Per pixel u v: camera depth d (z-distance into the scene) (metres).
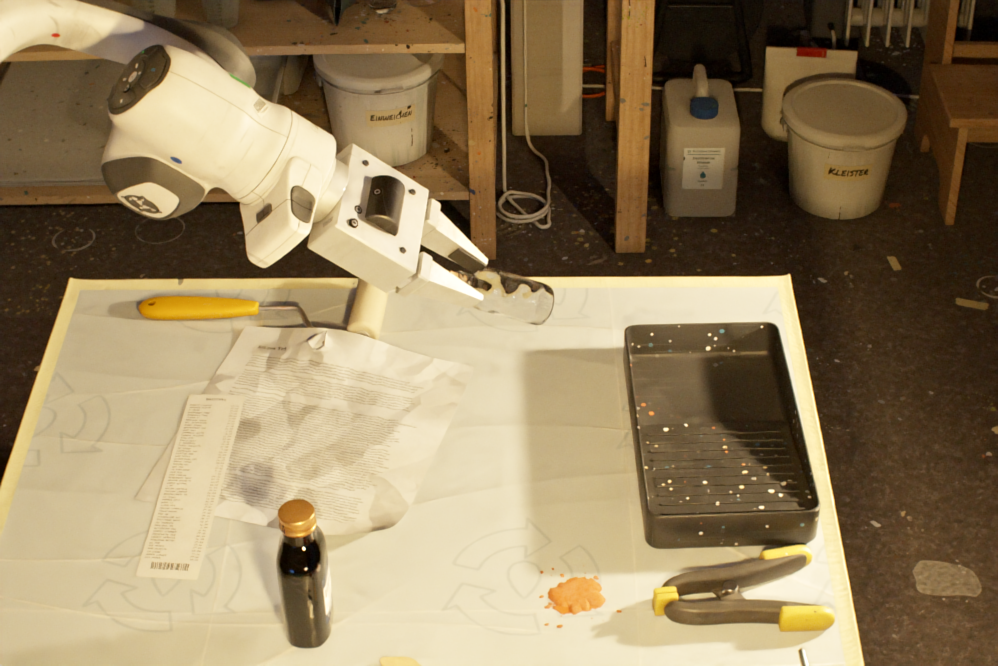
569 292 1.966
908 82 3.782
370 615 1.584
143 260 3.300
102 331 1.926
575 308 1.942
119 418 1.808
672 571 1.620
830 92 3.365
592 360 1.870
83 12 1.516
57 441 1.781
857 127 3.260
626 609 1.583
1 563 1.641
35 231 3.387
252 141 1.447
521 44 3.496
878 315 3.121
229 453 1.760
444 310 1.944
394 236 1.524
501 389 1.834
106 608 1.594
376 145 3.217
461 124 3.372
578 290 1.969
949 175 3.296
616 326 1.915
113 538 1.667
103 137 3.351
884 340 3.064
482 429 1.785
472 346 1.893
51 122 3.403
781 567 1.597
